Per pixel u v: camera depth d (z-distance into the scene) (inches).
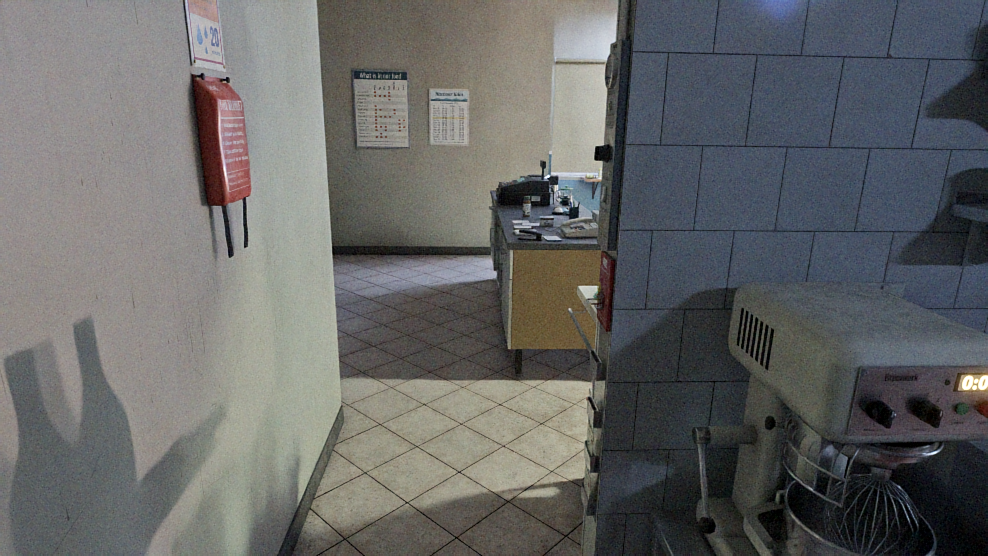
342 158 252.28
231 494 63.80
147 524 46.89
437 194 258.82
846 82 52.59
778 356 45.63
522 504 96.63
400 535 89.06
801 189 55.08
